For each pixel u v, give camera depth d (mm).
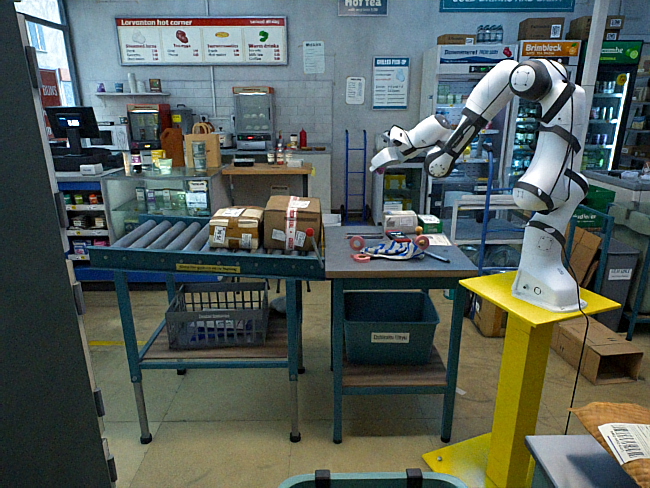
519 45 4317
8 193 321
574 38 4554
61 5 4704
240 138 4818
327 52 4927
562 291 1275
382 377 1815
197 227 2011
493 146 4855
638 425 697
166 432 1913
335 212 5493
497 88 1320
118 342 2636
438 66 4345
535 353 1423
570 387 2206
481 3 4787
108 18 4793
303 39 4883
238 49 4890
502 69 1300
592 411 737
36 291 351
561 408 2055
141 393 1785
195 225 2010
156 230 1902
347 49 4920
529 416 1509
